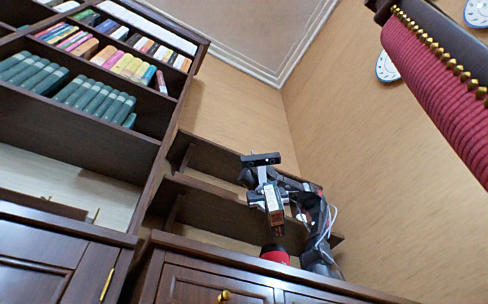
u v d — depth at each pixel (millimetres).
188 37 1690
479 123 219
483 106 222
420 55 303
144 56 1276
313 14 2252
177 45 1561
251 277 522
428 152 959
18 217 447
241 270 522
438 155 921
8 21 1167
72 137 862
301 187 1015
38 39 963
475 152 216
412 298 826
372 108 1312
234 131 1664
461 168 838
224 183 1287
